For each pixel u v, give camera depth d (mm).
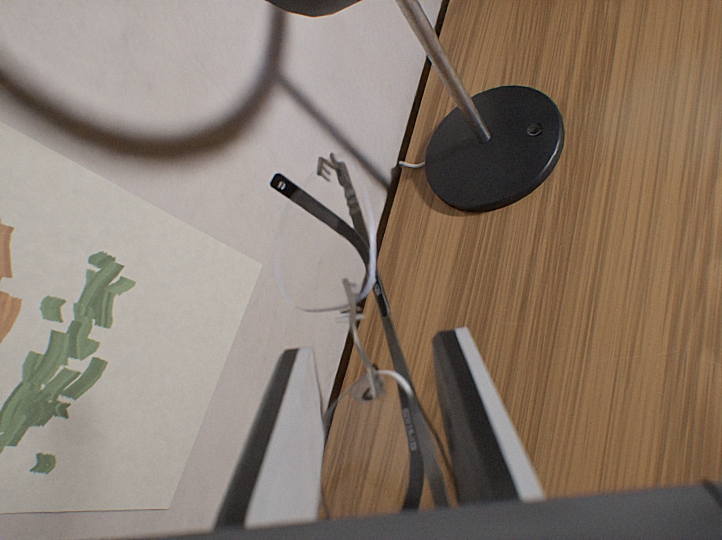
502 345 411
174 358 346
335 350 511
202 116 351
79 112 283
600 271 388
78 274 288
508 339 410
